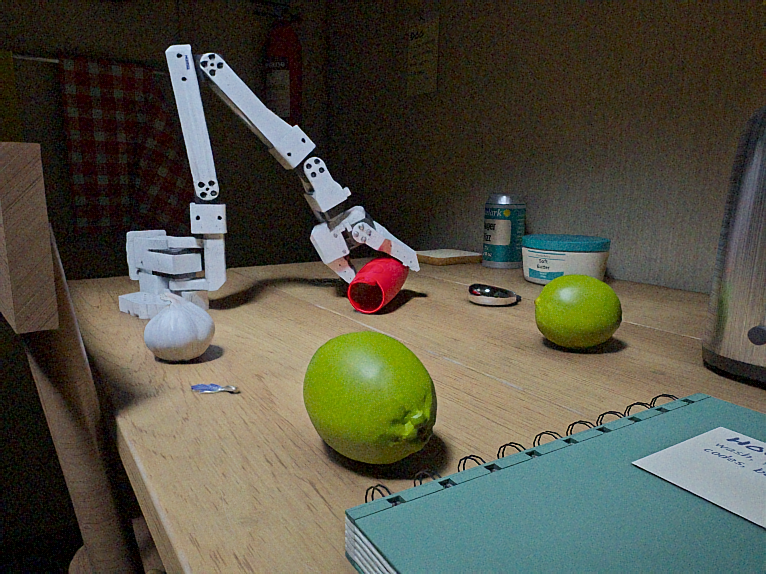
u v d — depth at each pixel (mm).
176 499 231
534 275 746
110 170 1163
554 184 895
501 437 292
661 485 212
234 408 325
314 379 251
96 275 1245
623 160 791
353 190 1421
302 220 1513
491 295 598
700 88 694
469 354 434
